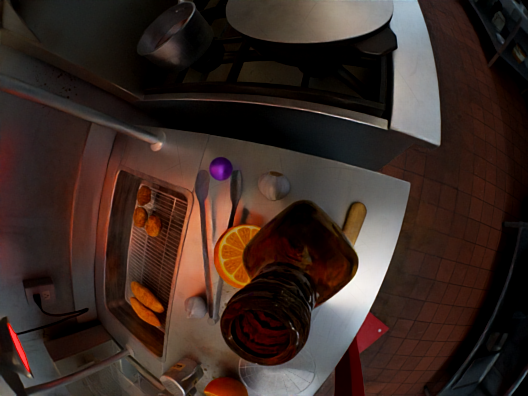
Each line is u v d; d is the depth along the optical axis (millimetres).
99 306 523
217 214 375
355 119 299
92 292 520
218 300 339
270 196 305
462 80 802
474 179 784
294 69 588
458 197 836
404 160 1001
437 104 233
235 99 379
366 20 165
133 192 565
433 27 863
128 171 478
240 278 261
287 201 333
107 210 509
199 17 323
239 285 257
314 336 292
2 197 211
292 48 211
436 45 876
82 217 471
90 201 492
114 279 540
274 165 346
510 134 589
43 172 336
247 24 222
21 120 230
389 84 282
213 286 366
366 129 311
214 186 382
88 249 503
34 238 321
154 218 498
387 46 167
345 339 272
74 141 413
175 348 389
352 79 363
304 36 193
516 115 518
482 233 721
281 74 602
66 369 263
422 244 915
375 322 945
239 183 340
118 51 353
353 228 277
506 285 403
